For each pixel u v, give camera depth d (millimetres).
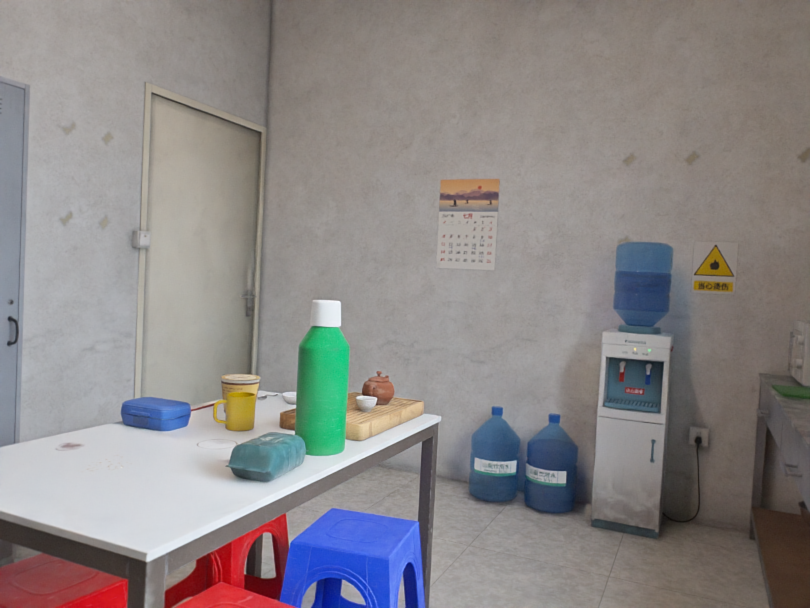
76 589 1446
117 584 1487
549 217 3633
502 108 3733
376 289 4074
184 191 3754
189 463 1441
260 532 1986
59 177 3022
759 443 3144
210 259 3985
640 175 3437
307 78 4257
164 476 1344
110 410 3366
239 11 4074
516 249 3711
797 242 3152
